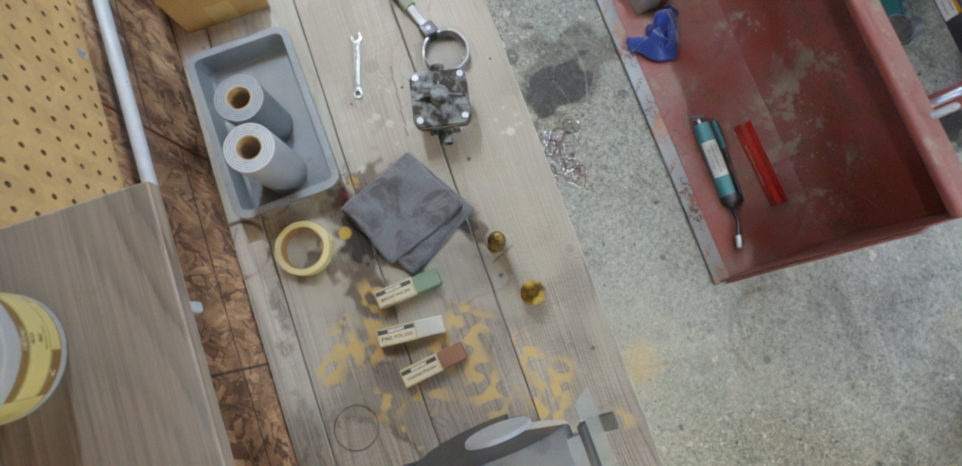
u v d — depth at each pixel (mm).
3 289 328
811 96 1658
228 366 787
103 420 318
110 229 336
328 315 930
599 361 932
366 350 923
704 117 1818
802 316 1740
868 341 1734
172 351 325
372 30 1016
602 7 1872
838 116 1578
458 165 979
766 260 1747
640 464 907
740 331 1726
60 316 327
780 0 1645
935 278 1774
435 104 915
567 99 1832
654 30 1798
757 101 1816
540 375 925
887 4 1801
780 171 1786
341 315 931
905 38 1763
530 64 1848
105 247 334
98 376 322
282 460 849
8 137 493
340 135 982
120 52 741
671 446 1663
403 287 915
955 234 1800
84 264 332
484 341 932
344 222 956
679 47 1856
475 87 1004
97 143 621
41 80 564
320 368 915
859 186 1592
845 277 1765
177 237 772
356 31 1015
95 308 328
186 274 761
